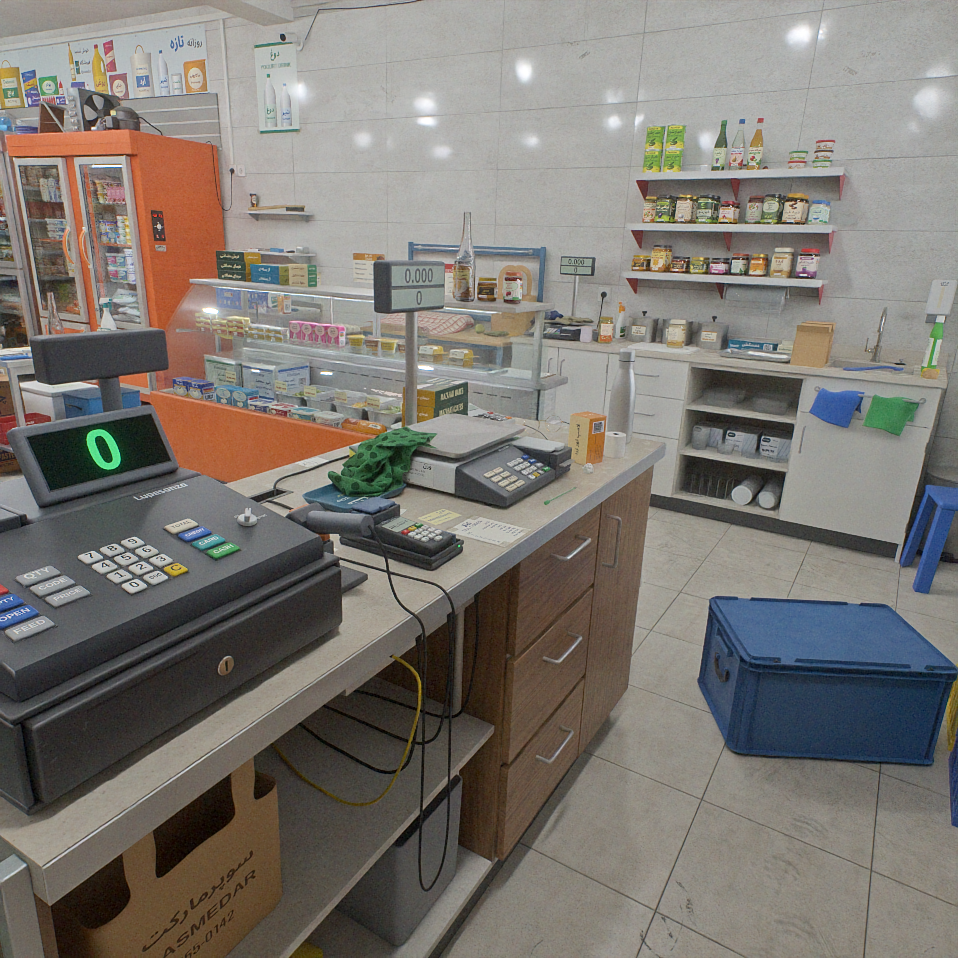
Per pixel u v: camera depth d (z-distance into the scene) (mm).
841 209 3742
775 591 3178
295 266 3255
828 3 3565
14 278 7541
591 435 1749
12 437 863
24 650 652
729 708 2186
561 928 1570
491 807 1553
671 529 3843
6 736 626
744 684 2077
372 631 977
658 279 4304
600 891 1662
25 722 627
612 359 4005
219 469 3281
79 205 5764
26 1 5752
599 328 4119
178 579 791
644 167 3998
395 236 5193
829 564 3484
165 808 701
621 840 1805
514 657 1461
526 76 4413
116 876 980
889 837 1859
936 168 3506
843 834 1860
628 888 1673
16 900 614
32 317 6513
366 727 1467
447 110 4738
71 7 5827
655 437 3990
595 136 4289
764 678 2054
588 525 1657
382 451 1522
